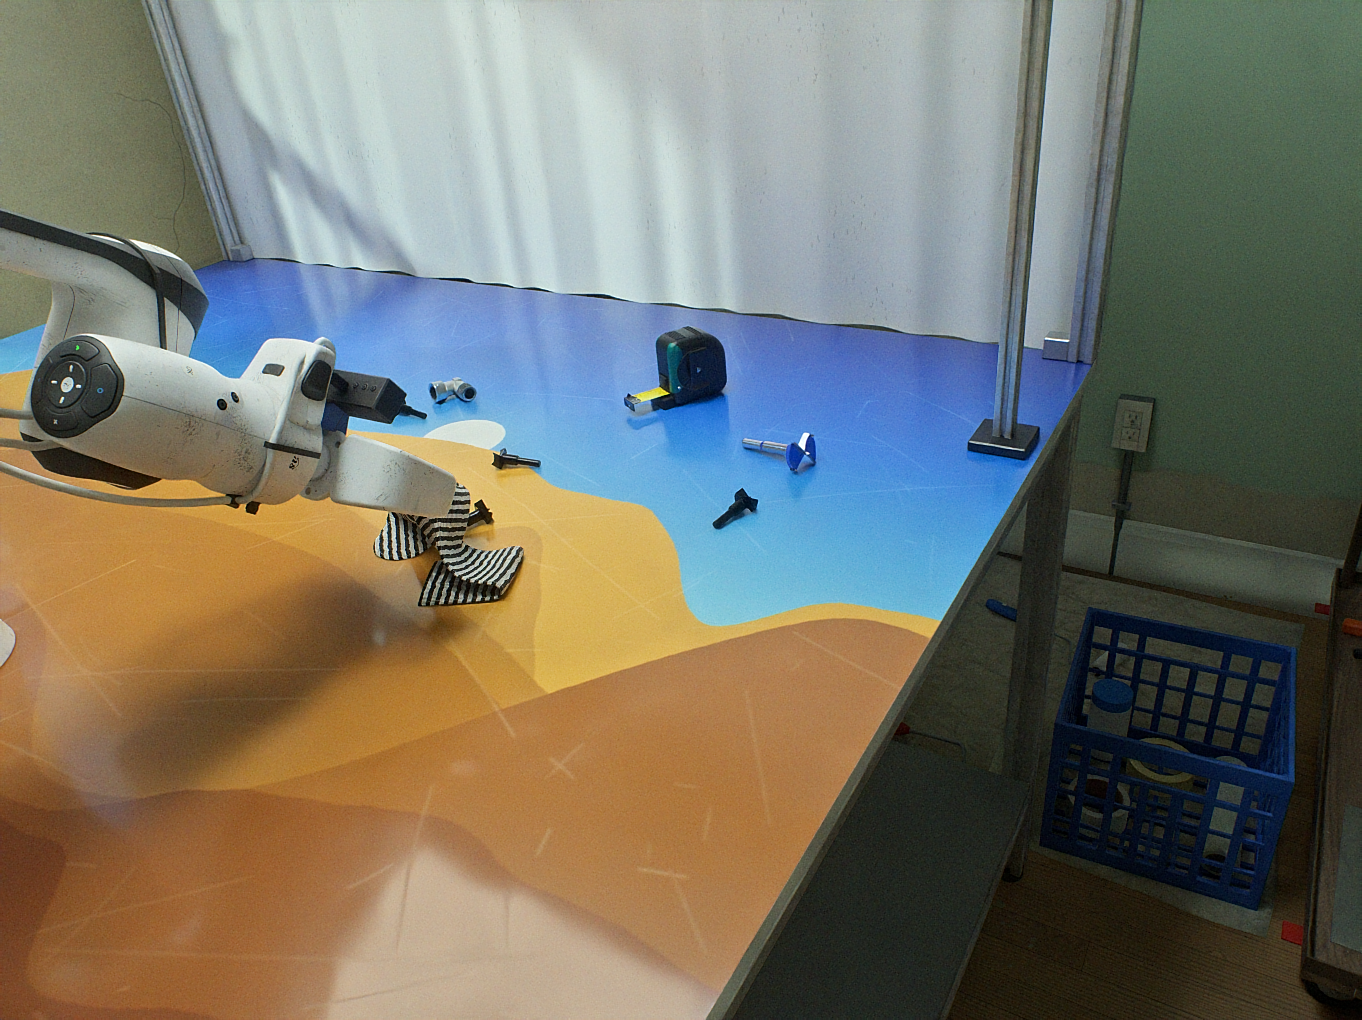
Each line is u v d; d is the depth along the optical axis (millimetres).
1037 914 1621
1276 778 1459
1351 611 1984
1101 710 1825
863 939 1346
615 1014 552
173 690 834
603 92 1433
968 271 1285
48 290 2126
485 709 779
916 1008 1256
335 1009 570
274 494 772
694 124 1389
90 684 852
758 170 1377
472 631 868
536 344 1454
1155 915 1600
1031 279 1247
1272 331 1973
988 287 1277
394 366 1429
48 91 2053
